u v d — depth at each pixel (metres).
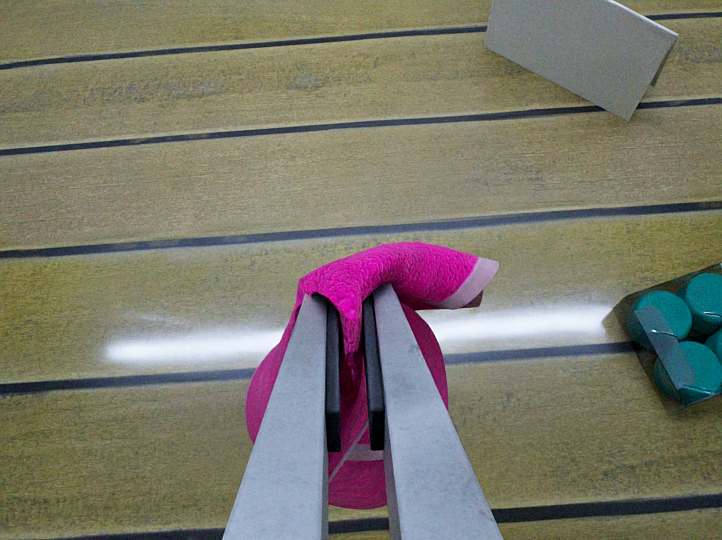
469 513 0.063
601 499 0.393
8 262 0.482
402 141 0.515
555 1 0.465
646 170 0.495
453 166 0.503
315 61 0.555
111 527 0.397
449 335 0.443
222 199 0.498
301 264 0.471
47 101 0.549
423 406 0.078
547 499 0.394
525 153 0.506
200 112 0.536
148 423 0.425
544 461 0.404
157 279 0.470
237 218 0.490
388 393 0.081
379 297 0.104
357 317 0.095
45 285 0.472
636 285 0.453
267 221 0.488
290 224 0.486
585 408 0.418
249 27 0.576
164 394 0.433
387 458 0.079
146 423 0.425
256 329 0.450
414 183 0.497
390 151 0.511
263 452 0.071
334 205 0.492
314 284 0.104
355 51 0.559
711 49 0.545
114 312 0.460
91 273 0.475
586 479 0.398
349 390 0.102
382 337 0.093
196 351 0.445
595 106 0.523
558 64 0.514
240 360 0.441
